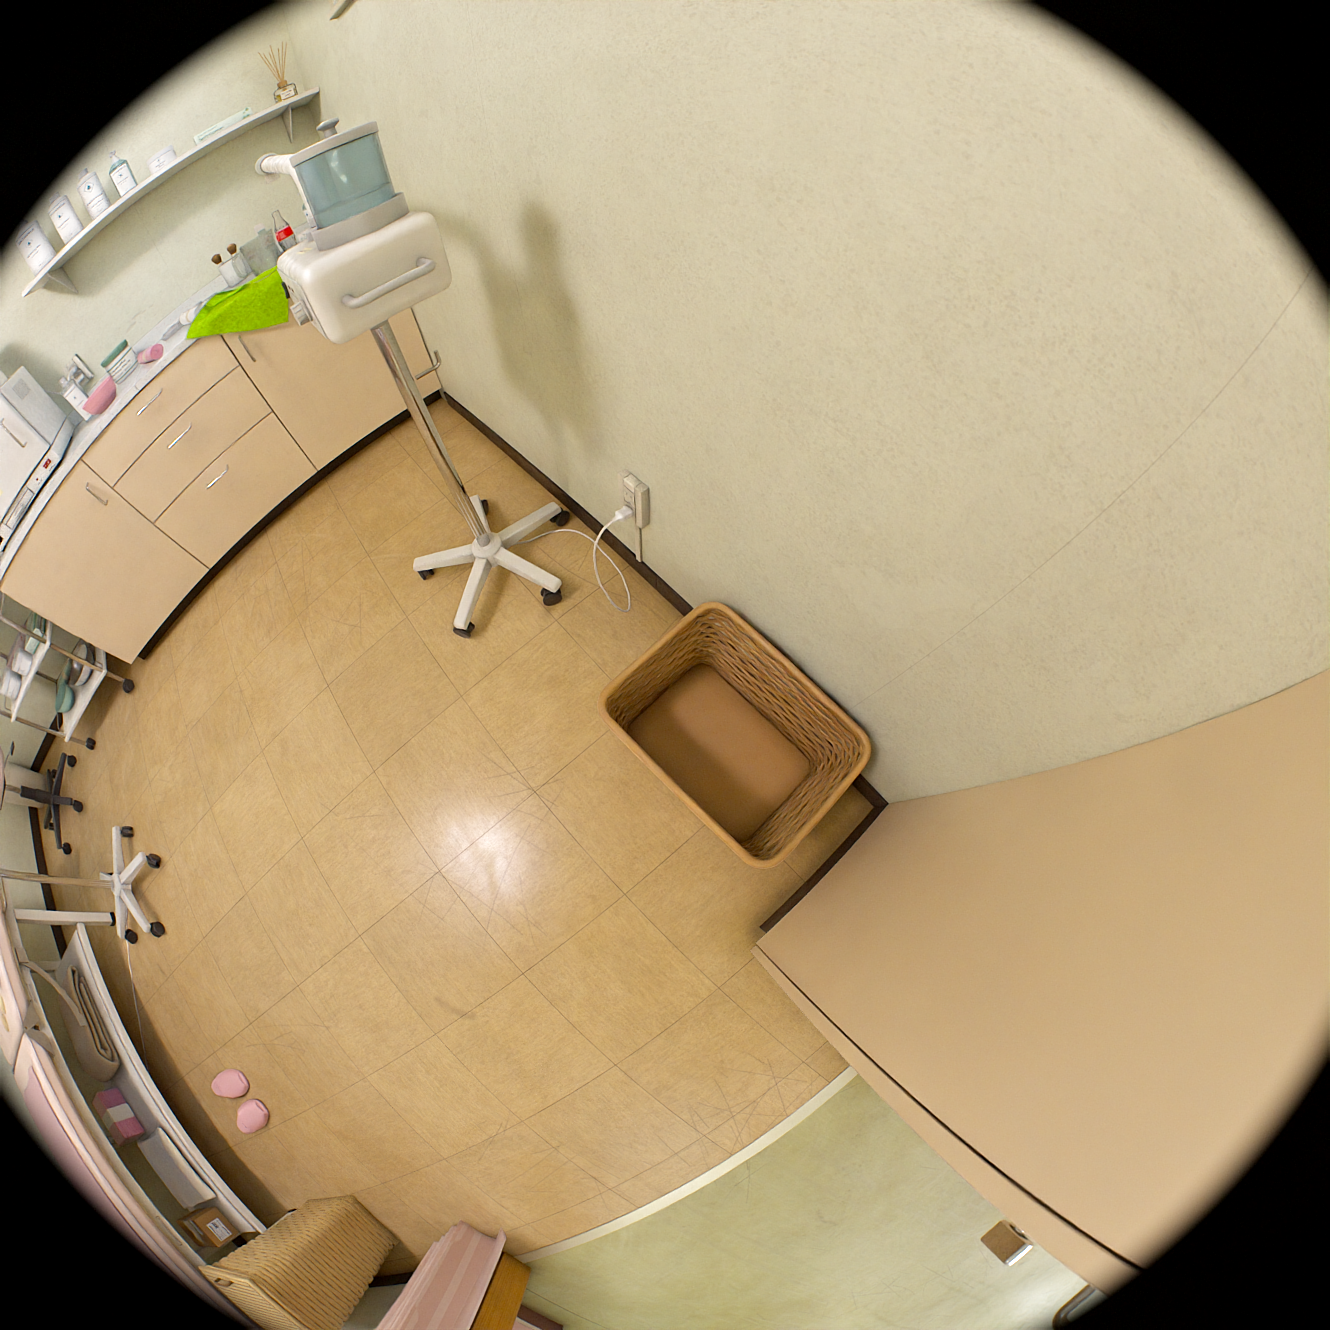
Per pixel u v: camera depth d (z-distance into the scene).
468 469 1.329
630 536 1.079
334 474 1.358
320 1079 0.696
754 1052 0.790
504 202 0.454
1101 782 0.338
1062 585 0.320
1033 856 0.365
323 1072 0.707
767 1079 0.762
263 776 0.987
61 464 0.456
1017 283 0.178
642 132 0.250
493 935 0.885
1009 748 0.510
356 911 0.884
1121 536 0.239
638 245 0.401
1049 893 0.300
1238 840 0.127
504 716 1.057
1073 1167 0.070
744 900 0.918
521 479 1.306
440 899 0.908
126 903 0.711
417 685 1.082
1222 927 0.103
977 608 0.432
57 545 0.546
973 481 0.340
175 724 1.027
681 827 0.974
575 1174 0.655
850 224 0.235
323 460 1.246
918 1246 0.454
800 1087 0.749
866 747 0.764
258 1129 0.556
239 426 0.905
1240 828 0.130
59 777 0.835
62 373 0.378
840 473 0.471
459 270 0.703
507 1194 0.613
